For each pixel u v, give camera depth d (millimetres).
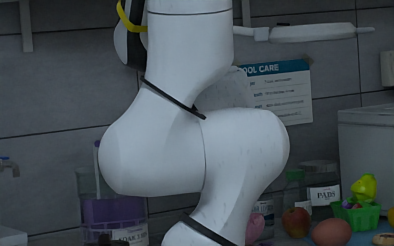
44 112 2155
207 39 1363
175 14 1362
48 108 2159
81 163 2203
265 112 1453
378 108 2405
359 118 2369
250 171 1417
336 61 2549
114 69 2235
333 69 2545
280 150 1431
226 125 1416
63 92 2175
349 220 2222
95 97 2214
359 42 2584
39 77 2146
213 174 1409
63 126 2179
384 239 2077
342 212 2247
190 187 1418
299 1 2484
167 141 1381
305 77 2490
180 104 1372
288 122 2469
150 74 1396
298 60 2477
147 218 2292
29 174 2143
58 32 2164
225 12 1374
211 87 1923
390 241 2075
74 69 2186
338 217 2286
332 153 2554
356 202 2244
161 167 1386
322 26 1976
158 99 1381
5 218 2120
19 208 2135
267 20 2438
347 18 2562
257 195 1442
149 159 1383
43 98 2153
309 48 2505
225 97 1923
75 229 2202
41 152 2155
